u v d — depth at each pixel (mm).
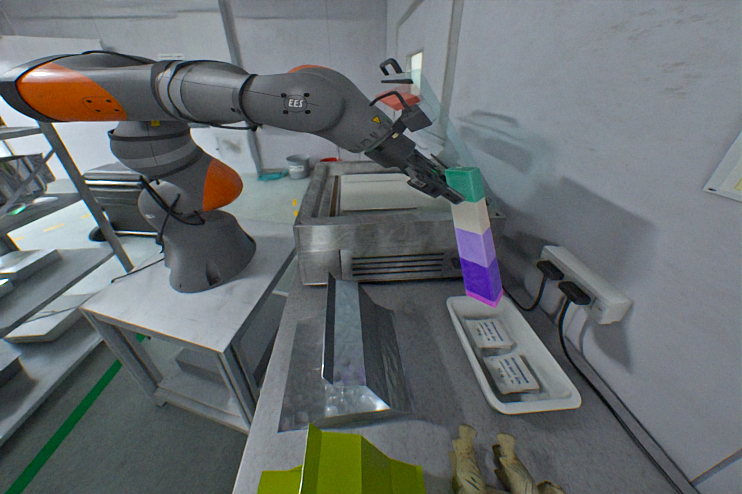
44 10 2027
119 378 831
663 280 299
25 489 605
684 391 284
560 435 315
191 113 314
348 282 439
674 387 293
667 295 296
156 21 2105
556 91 441
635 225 326
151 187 508
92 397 781
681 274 282
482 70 679
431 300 511
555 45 439
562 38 424
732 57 238
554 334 439
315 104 246
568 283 379
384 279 549
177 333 499
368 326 390
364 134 291
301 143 2648
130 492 598
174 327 512
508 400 348
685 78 272
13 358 768
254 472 289
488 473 285
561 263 405
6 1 1988
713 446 262
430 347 421
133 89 296
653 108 301
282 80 246
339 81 280
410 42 1419
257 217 1816
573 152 412
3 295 758
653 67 300
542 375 373
